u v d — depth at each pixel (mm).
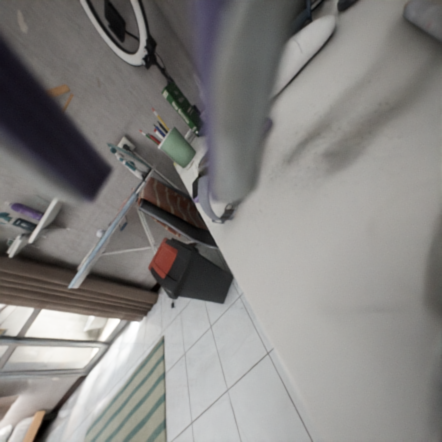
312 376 56
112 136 978
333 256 70
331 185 88
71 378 1916
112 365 1630
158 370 1086
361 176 79
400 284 52
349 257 66
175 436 774
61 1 695
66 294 1157
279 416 544
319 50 191
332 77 142
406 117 77
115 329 1884
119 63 845
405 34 105
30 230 967
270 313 78
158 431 849
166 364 1068
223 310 948
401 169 68
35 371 1689
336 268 67
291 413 527
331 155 99
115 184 1107
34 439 2216
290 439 500
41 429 2167
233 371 730
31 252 1115
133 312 1500
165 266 794
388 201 66
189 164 440
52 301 1129
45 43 730
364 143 87
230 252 123
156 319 1455
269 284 86
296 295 73
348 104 110
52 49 745
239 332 804
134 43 831
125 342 1678
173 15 766
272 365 632
